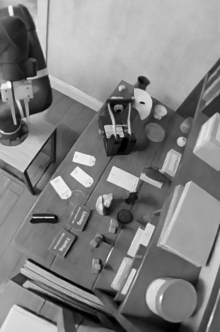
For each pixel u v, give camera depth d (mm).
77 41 1462
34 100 887
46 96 915
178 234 543
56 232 874
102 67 1594
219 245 567
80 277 830
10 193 1581
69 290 844
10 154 1134
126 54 1397
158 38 1186
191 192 603
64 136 1893
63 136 1891
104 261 882
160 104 1320
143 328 391
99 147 1081
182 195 614
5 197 1558
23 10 669
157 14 1050
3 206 1529
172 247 525
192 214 577
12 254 1420
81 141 1066
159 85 1507
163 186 1099
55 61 1740
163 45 1214
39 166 1729
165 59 1296
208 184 700
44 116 1913
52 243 836
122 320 436
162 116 1215
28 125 1229
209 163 726
